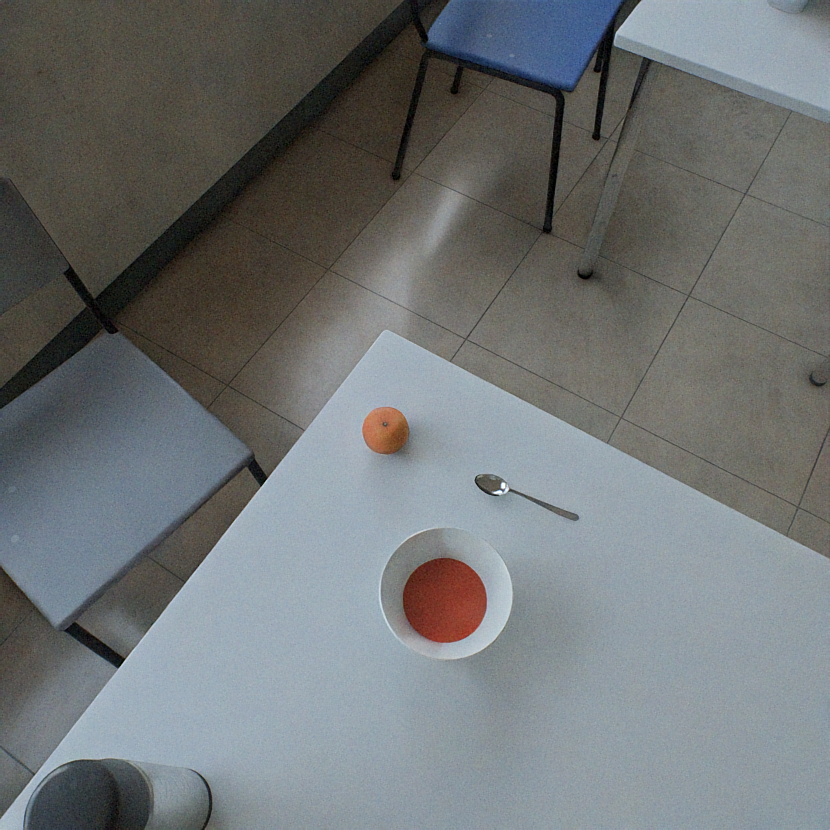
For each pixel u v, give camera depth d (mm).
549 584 866
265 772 770
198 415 1281
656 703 802
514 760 775
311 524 902
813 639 836
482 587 837
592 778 767
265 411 1810
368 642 834
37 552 1162
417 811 753
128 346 1351
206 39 1766
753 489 1709
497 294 1984
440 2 2612
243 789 763
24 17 1353
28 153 1493
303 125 2287
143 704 802
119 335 1364
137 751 780
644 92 1482
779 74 1309
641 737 786
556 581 868
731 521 904
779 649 830
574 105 2350
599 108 2175
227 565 877
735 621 845
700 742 784
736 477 1723
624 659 825
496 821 748
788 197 2155
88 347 1350
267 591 862
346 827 746
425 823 748
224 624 844
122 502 1203
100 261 1810
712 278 2010
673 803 756
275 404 1819
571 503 915
